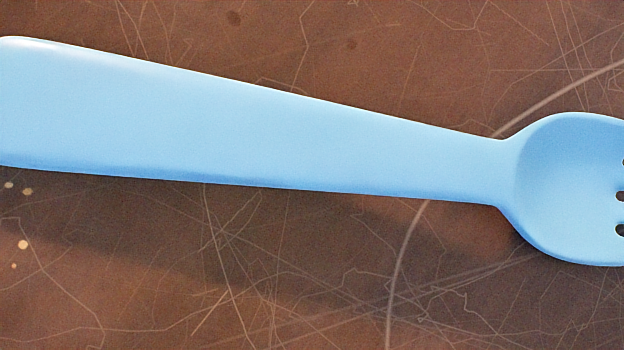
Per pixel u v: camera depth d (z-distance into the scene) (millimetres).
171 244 196
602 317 223
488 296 215
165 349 196
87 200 192
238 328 200
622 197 225
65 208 190
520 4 218
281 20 203
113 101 185
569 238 212
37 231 189
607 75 224
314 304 204
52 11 190
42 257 189
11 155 182
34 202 189
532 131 206
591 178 217
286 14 203
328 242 205
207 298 198
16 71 182
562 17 221
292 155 193
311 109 194
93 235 192
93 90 185
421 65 211
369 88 208
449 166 200
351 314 206
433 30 212
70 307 191
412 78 211
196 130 189
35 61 183
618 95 225
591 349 222
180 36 197
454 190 200
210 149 189
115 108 186
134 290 194
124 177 194
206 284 198
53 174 190
